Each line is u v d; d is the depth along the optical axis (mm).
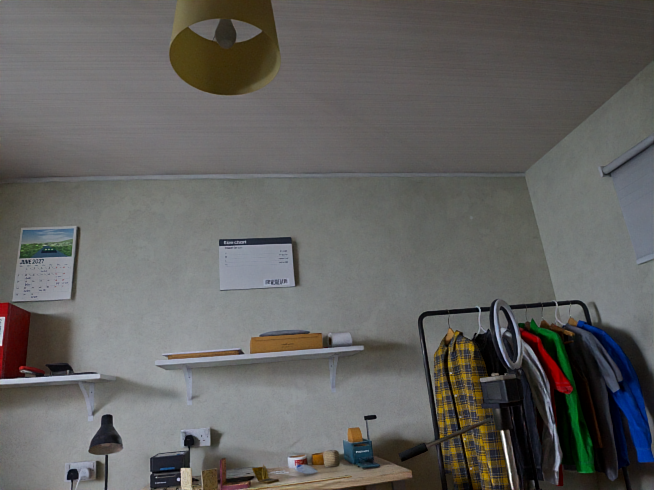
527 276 2871
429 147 2687
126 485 2139
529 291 2838
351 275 2683
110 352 2329
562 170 2746
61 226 2502
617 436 2092
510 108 2367
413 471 2374
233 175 2757
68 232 2475
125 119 2147
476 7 1694
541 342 2116
